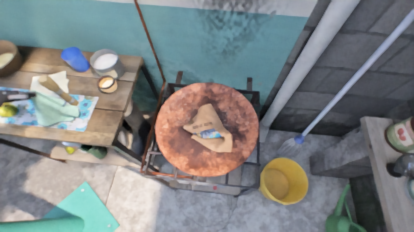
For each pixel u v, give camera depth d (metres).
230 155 0.781
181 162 0.759
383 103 1.119
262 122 1.399
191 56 0.932
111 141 0.766
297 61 0.837
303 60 0.796
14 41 0.972
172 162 0.748
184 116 0.860
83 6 0.746
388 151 0.902
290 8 0.665
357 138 1.029
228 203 1.391
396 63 0.840
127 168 1.494
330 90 1.062
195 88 0.907
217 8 0.694
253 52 0.865
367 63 0.764
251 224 1.335
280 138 1.608
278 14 0.689
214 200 1.399
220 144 0.777
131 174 1.474
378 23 0.684
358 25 0.699
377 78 0.937
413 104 1.037
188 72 1.047
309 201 1.401
